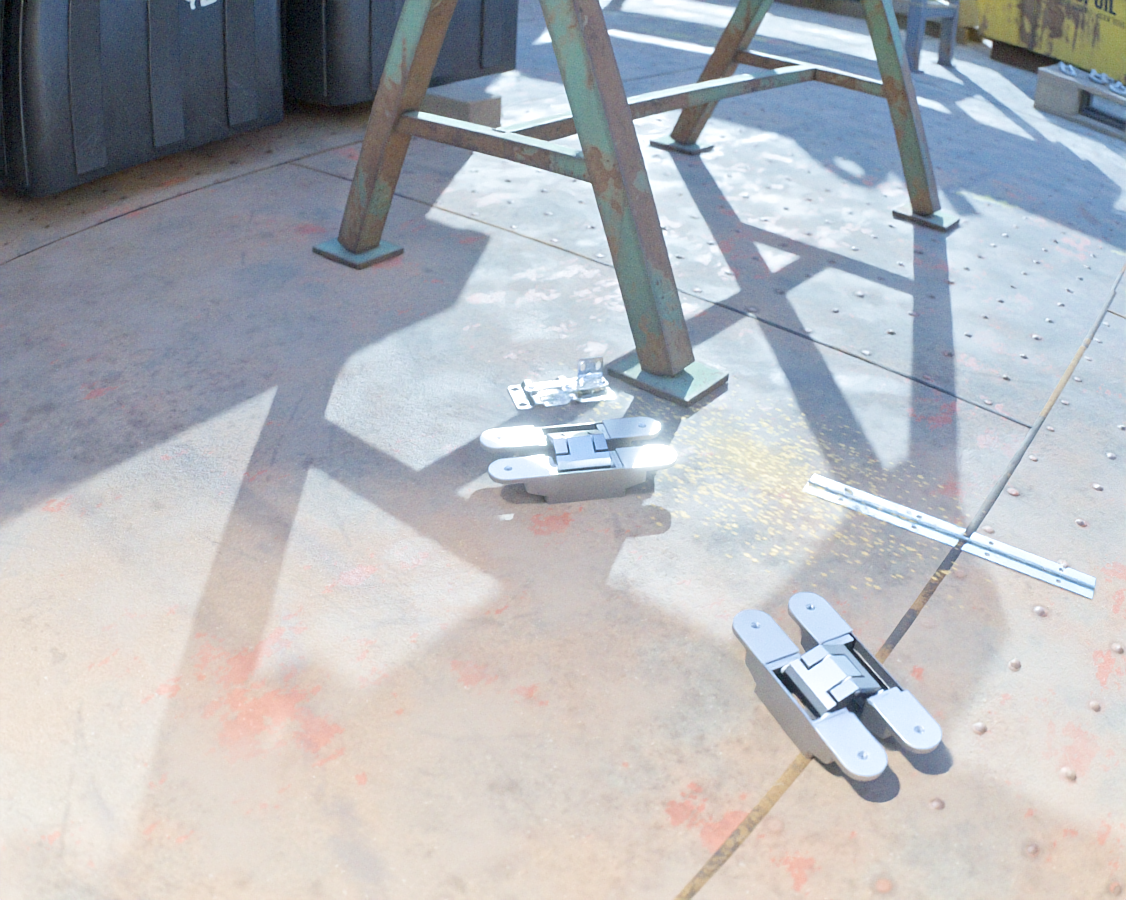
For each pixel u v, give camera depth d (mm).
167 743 560
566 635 673
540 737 594
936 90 2605
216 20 1361
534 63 2412
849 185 1626
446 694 620
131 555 712
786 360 1040
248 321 1063
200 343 1015
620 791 560
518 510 792
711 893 499
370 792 547
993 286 1278
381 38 1647
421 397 936
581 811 546
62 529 731
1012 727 604
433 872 503
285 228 1315
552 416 917
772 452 884
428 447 863
